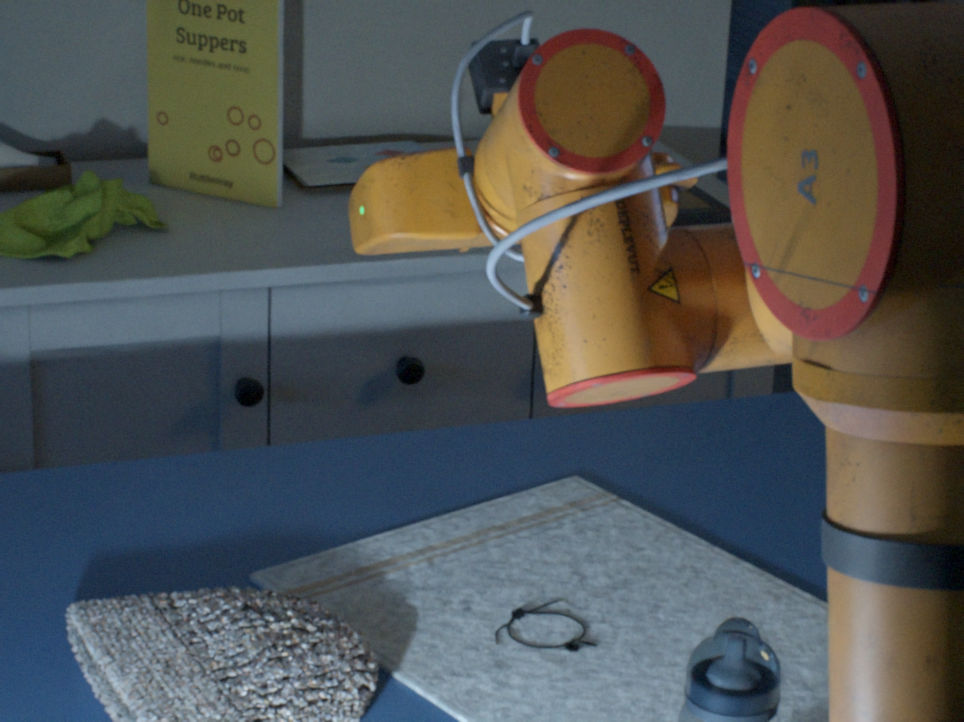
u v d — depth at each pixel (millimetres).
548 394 1156
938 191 717
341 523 1848
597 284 1129
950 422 747
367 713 1554
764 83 785
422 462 1975
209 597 1645
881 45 726
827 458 804
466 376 2597
